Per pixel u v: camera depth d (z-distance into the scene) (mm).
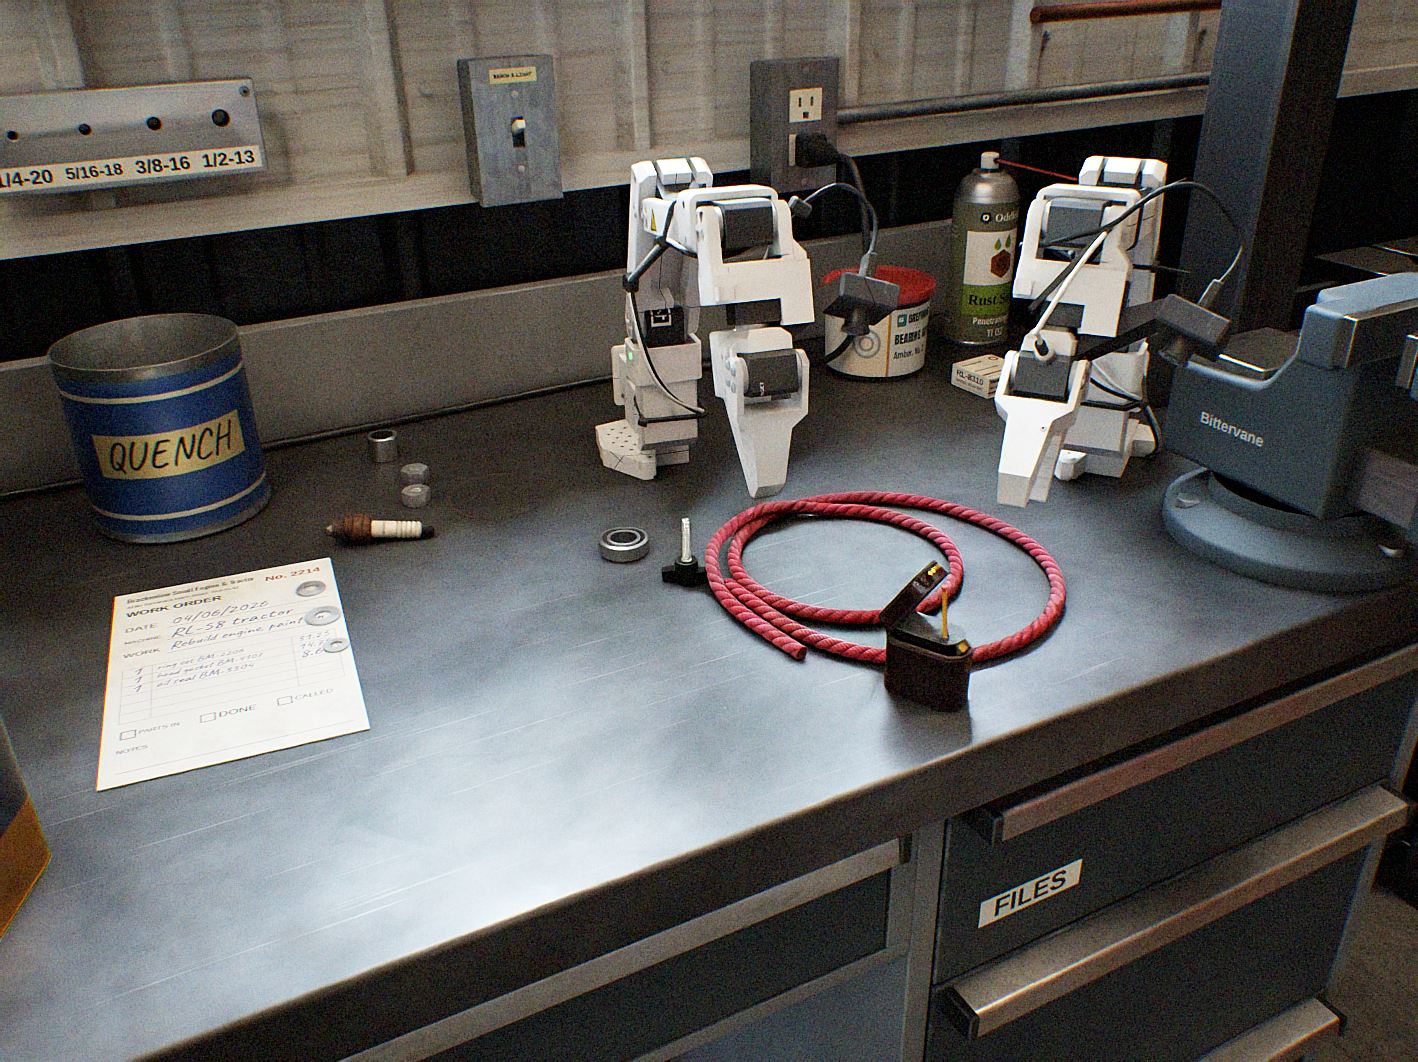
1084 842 799
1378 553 790
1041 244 671
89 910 553
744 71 1146
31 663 738
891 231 1257
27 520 914
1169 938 848
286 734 667
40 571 842
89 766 647
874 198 1272
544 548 859
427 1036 557
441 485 957
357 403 1062
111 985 514
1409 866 1722
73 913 552
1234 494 827
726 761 641
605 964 593
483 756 649
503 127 1000
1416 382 674
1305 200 1049
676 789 621
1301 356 736
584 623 768
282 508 925
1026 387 665
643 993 656
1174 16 1354
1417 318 724
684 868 580
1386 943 1682
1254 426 812
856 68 1179
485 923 542
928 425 1048
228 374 864
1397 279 769
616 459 971
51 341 965
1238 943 964
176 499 861
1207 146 1059
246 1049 502
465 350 1089
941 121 1247
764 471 702
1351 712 896
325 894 559
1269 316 1090
